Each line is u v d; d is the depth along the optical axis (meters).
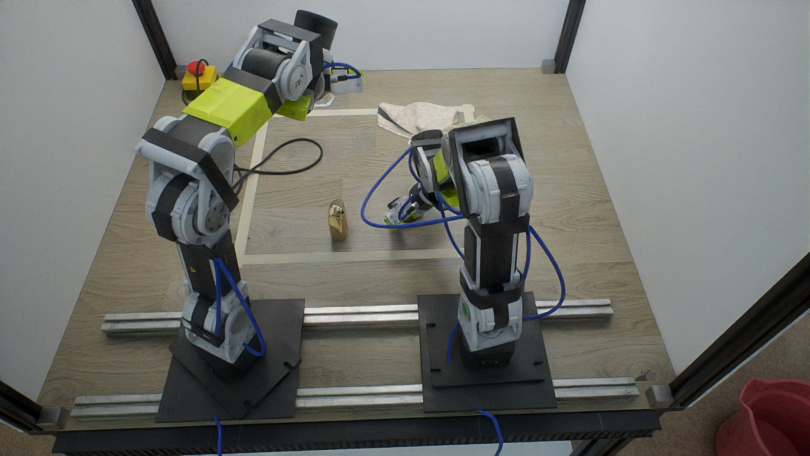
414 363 0.878
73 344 0.894
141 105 1.209
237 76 0.632
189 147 0.554
